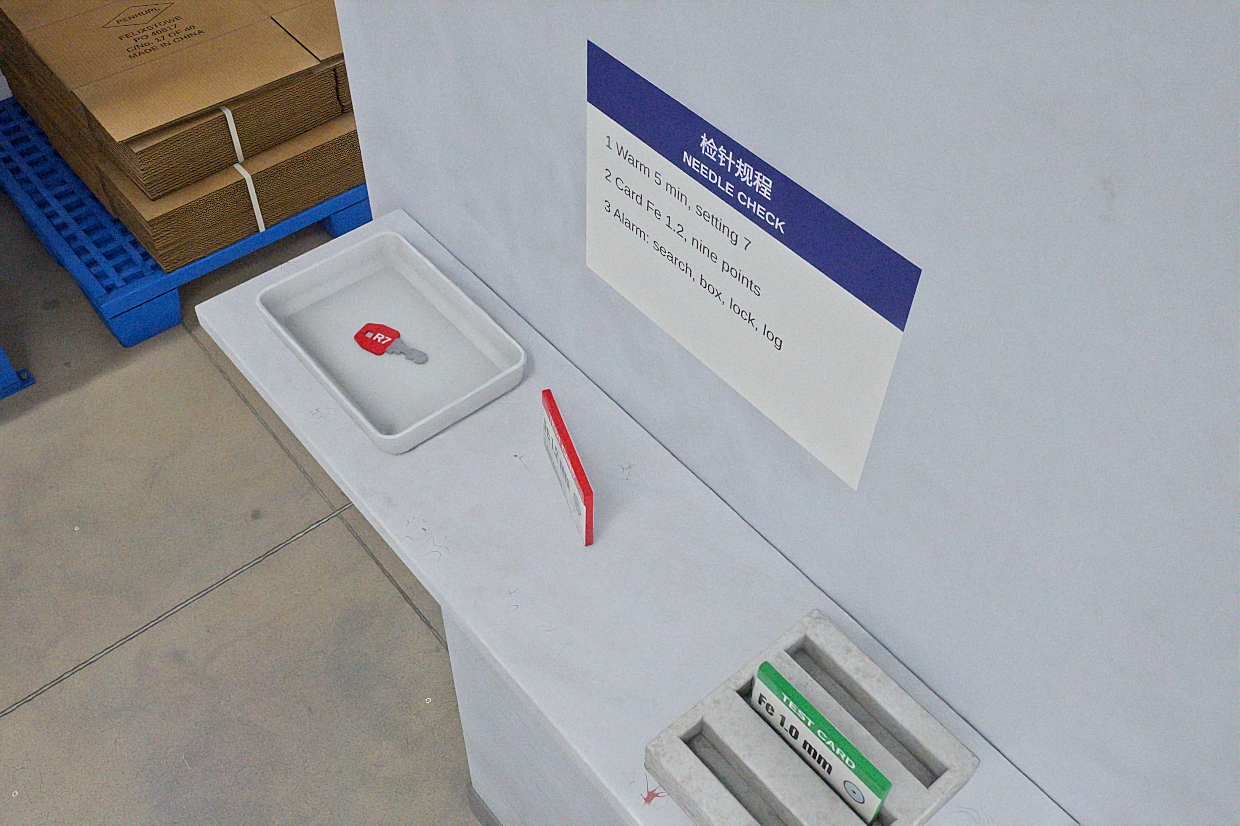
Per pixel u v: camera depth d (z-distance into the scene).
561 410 0.732
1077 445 0.449
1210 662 0.451
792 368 0.568
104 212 2.530
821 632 0.605
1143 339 0.401
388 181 0.854
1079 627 0.500
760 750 0.562
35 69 2.472
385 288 0.794
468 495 0.688
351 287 0.794
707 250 0.575
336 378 0.740
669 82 0.536
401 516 0.677
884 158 0.454
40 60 2.417
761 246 0.540
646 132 0.566
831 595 0.650
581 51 0.579
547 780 1.370
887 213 0.468
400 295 0.790
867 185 0.469
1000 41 0.387
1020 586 0.517
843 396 0.547
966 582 0.547
